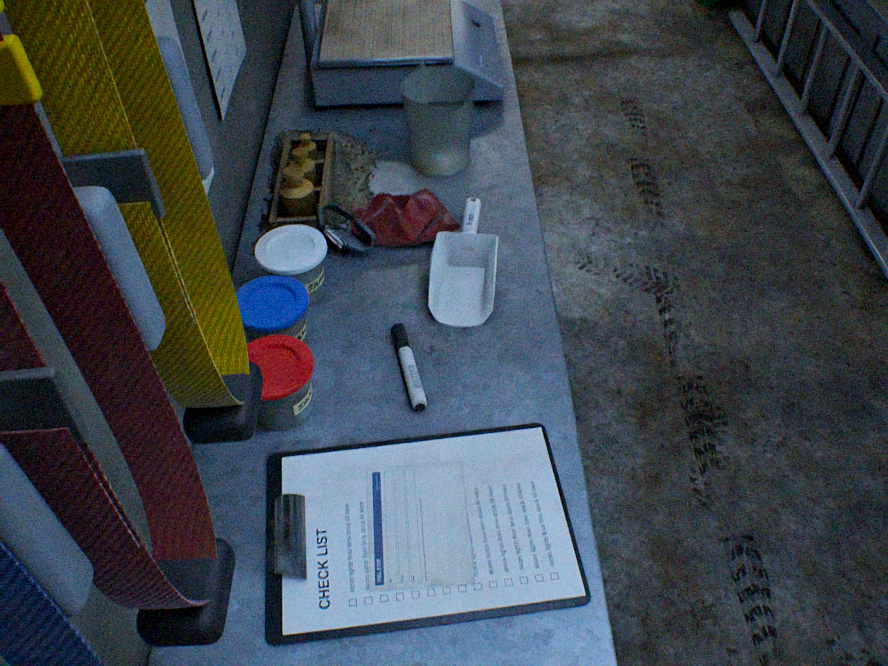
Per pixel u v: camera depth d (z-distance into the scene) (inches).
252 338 41.90
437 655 30.33
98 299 17.26
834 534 71.83
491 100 57.52
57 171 14.97
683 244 99.69
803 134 113.32
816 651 64.57
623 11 144.32
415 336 41.75
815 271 95.86
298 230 42.92
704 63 130.80
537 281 44.40
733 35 137.32
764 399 82.69
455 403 38.67
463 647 30.52
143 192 19.05
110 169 18.63
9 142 14.45
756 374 85.02
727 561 70.36
